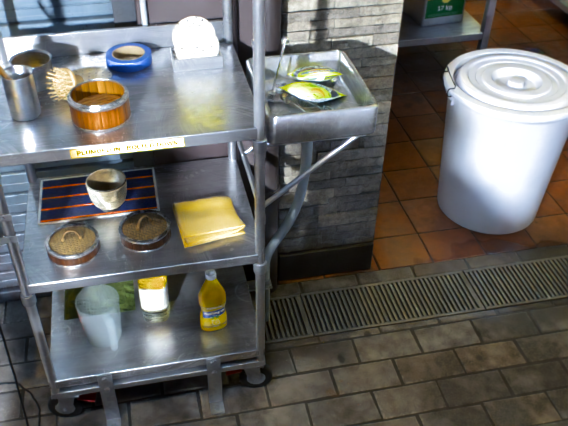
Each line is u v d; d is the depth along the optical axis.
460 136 2.540
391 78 2.102
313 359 2.248
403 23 3.630
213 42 1.732
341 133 1.644
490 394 2.146
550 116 2.327
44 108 1.618
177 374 2.011
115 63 1.743
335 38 1.979
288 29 1.935
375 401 2.127
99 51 1.831
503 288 2.493
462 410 2.101
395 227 2.751
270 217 2.237
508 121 2.375
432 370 2.215
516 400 2.129
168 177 2.044
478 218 2.683
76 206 1.935
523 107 2.364
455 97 2.453
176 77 1.734
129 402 2.123
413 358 2.252
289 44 1.964
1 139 1.518
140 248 1.785
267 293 2.274
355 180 2.307
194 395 2.141
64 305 2.147
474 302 2.454
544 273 2.558
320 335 2.326
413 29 3.575
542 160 2.491
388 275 2.544
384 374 2.203
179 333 2.063
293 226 2.381
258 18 1.397
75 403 2.034
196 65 1.754
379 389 2.161
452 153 2.621
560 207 2.854
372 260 2.604
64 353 2.005
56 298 2.171
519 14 4.310
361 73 2.072
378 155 2.261
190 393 2.146
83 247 1.759
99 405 2.114
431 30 3.566
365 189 2.352
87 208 1.928
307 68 1.751
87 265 1.757
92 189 1.845
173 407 2.107
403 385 2.173
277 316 2.388
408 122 3.347
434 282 2.527
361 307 2.421
